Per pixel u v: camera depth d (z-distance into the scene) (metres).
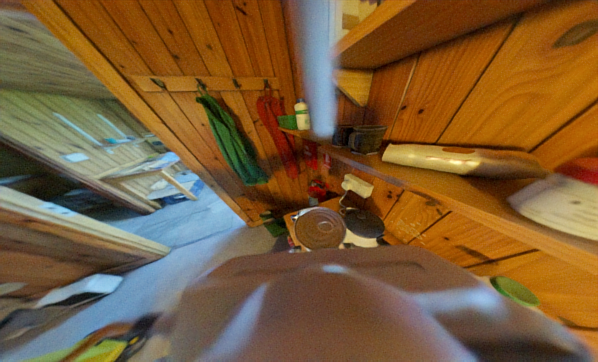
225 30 0.550
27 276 0.852
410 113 0.292
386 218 0.503
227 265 0.108
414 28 0.164
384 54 0.237
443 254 0.353
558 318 0.217
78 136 1.429
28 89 1.179
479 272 0.294
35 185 1.901
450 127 0.243
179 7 0.476
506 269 0.251
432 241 0.367
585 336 0.200
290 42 0.624
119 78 0.513
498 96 0.186
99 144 1.572
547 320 0.054
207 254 1.218
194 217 1.710
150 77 0.539
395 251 0.110
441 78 0.228
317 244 0.153
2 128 1.003
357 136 0.307
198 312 0.065
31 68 0.869
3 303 0.853
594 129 0.142
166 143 0.707
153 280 1.049
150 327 0.069
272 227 1.178
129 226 1.648
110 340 0.722
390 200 0.448
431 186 0.183
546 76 0.153
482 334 0.050
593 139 0.144
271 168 1.087
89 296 0.921
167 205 2.014
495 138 0.202
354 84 0.329
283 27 0.611
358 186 0.525
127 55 0.495
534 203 0.114
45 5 0.384
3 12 0.389
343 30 0.223
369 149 0.311
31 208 0.673
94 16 0.427
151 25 0.476
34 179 1.914
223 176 0.960
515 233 0.121
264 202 1.314
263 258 0.119
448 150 0.196
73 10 0.409
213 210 1.814
